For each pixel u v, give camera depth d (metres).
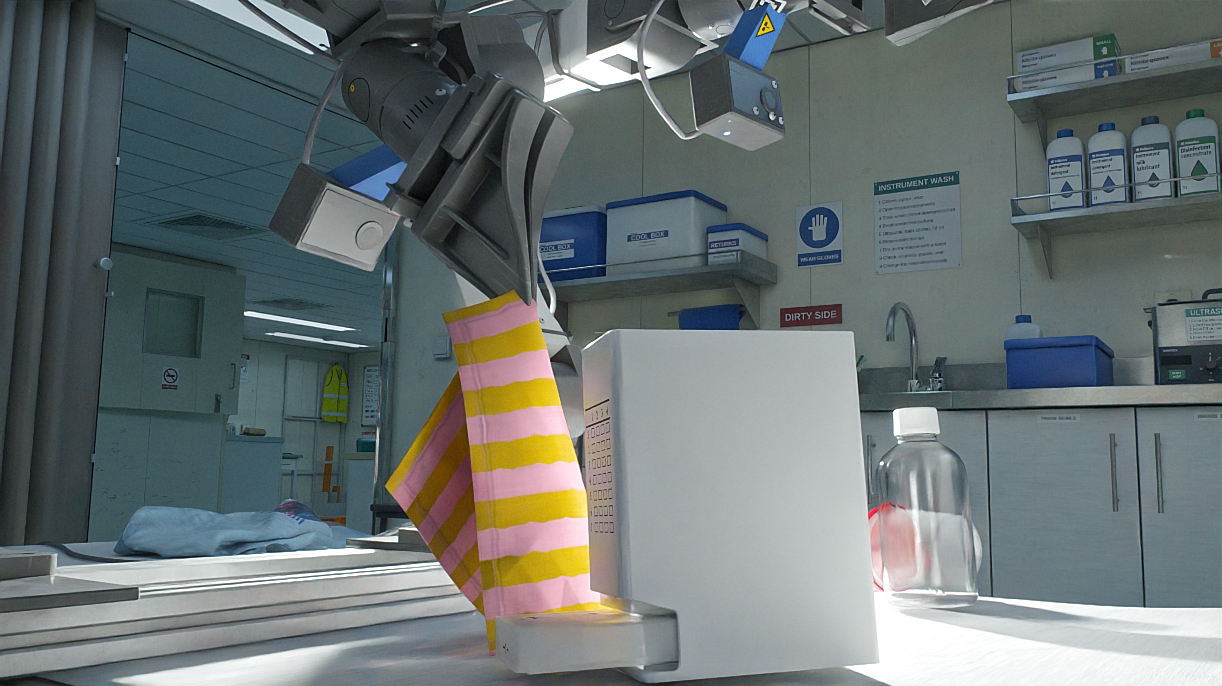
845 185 3.138
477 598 0.570
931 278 2.963
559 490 0.530
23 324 2.828
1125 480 2.142
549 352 0.852
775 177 3.269
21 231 2.812
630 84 3.632
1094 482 2.173
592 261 3.313
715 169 3.391
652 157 3.531
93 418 3.033
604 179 3.630
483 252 0.570
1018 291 2.829
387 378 4.042
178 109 3.947
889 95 3.095
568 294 3.482
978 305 2.882
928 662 0.508
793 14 3.049
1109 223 2.644
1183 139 2.528
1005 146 2.893
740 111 0.697
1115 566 2.133
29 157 2.846
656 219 3.196
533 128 0.566
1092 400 2.174
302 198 0.624
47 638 0.452
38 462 2.843
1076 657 0.520
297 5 0.634
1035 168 2.842
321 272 7.179
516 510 0.516
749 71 0.717
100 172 3.092
